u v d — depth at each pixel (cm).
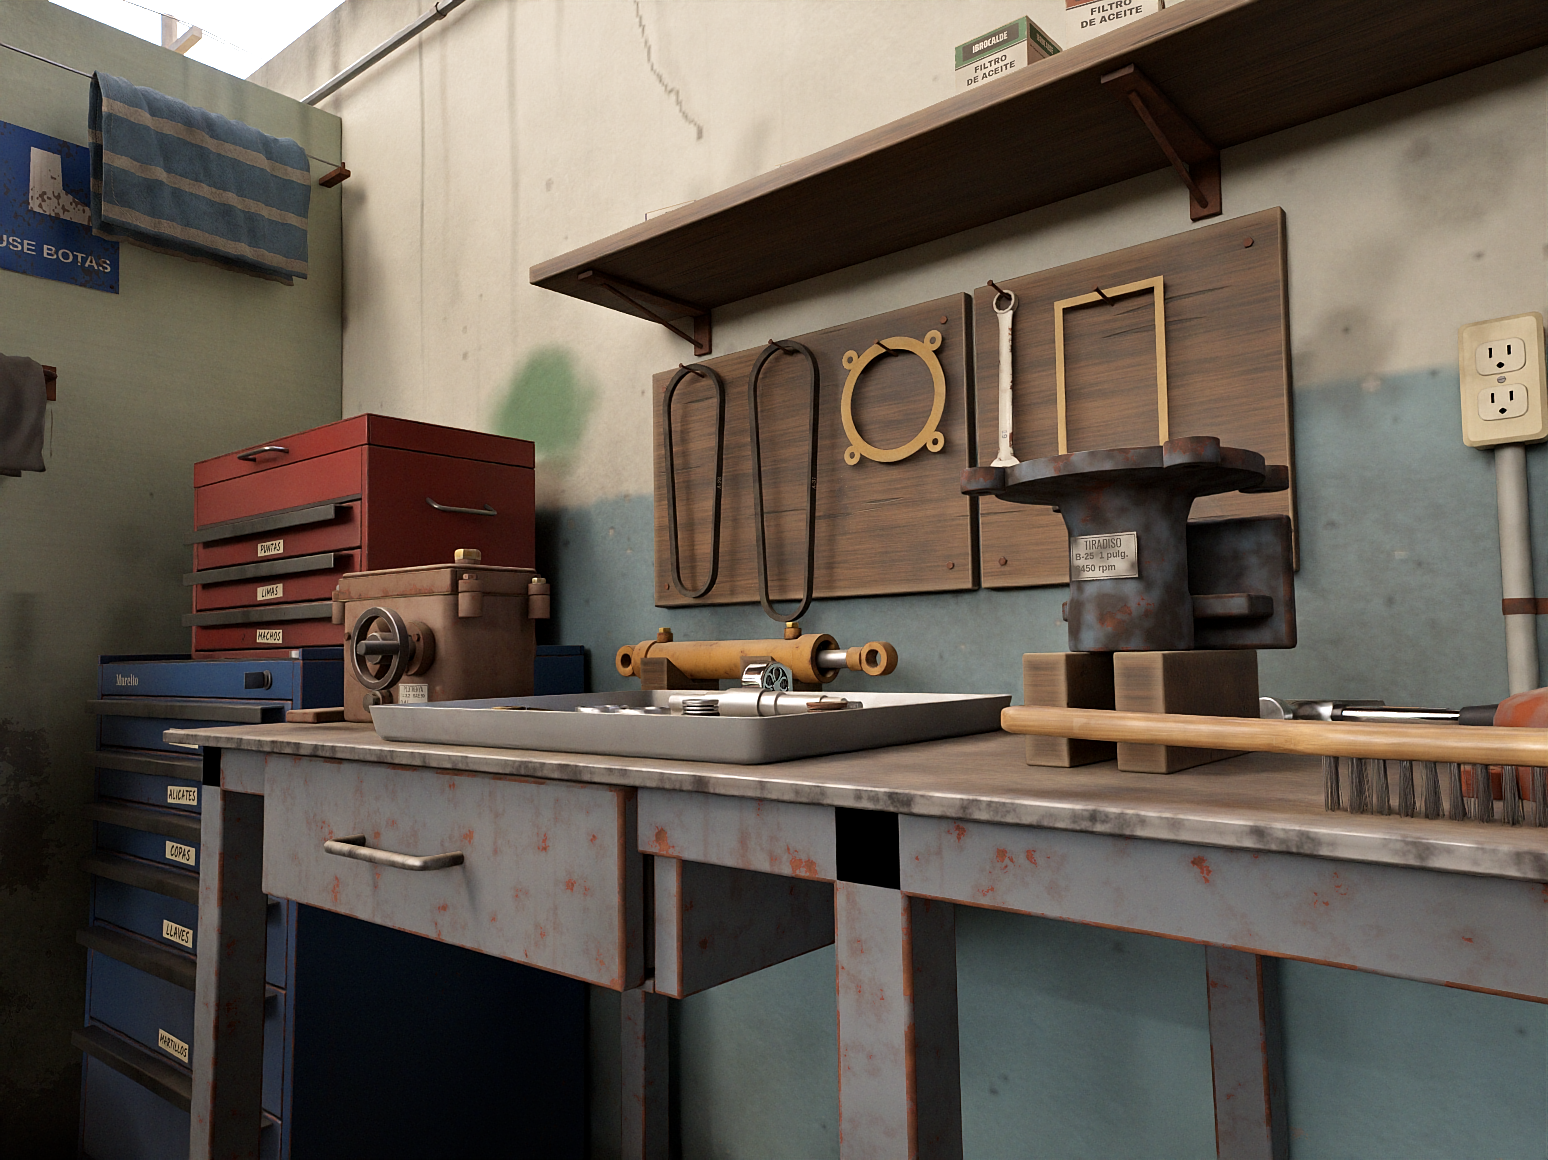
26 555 186.1
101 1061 165.5
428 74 212.6
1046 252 124.8
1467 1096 96.0
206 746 112.3
